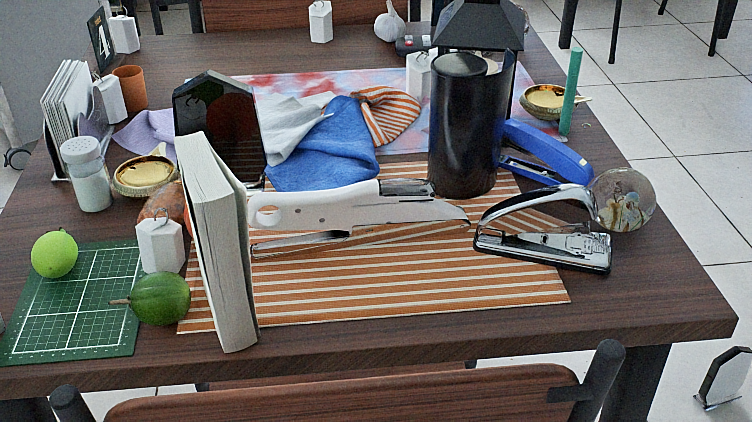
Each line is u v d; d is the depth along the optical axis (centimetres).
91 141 84.3
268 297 75.1
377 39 128.0
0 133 252.7
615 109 259.2
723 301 73.8
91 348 69.8
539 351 72.0
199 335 71.2
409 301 74.3
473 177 86.6
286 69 118.9
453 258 79.6
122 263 79.8
